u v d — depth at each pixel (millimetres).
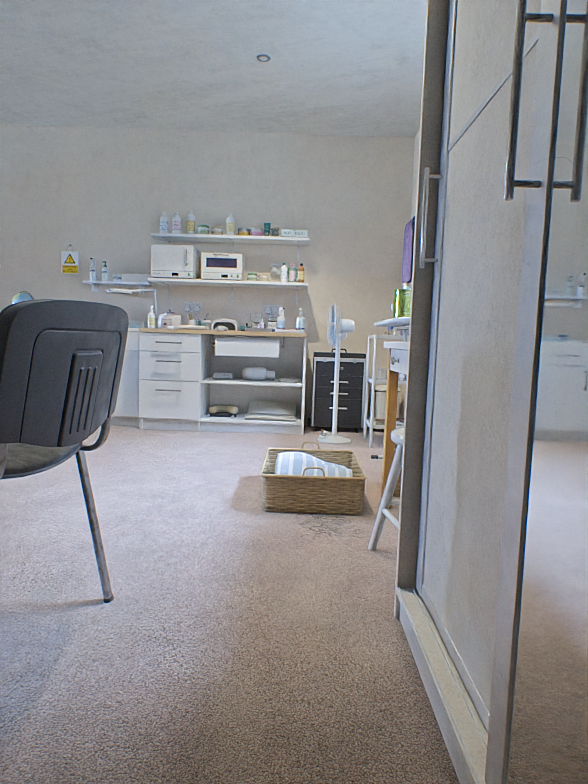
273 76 3655
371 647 1349
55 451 1321
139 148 4687
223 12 2956
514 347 876
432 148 1376
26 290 4816
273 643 1352
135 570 1746
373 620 1480
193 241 4719
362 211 4711
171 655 1287
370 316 4796
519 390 744
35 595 1558
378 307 4788
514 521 746
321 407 4517
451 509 1191
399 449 1885
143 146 4685
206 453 3547
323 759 982
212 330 4261
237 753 990
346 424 4528
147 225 4748
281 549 1961
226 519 2267
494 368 961
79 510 2320
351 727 1066
